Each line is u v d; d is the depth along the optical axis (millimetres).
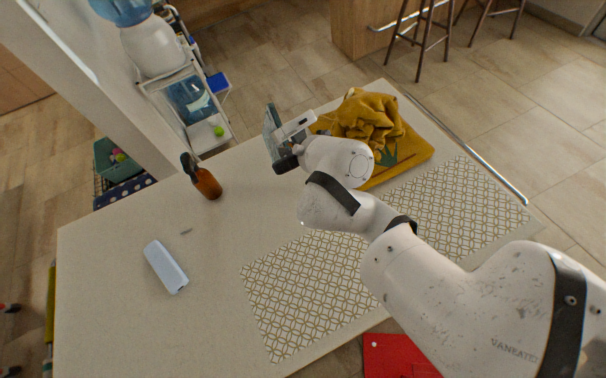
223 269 766
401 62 2222
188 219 866
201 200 896
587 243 1353
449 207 757
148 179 1834
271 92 2278
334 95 2147
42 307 1620
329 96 2150
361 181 412
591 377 221
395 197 796
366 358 1242
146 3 2284
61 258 865
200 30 2966
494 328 199
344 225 421
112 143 1987
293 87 2268
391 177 817
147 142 1240
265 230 807
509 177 1587
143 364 674
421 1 1948
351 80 2205
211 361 655
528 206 1487
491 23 2297
